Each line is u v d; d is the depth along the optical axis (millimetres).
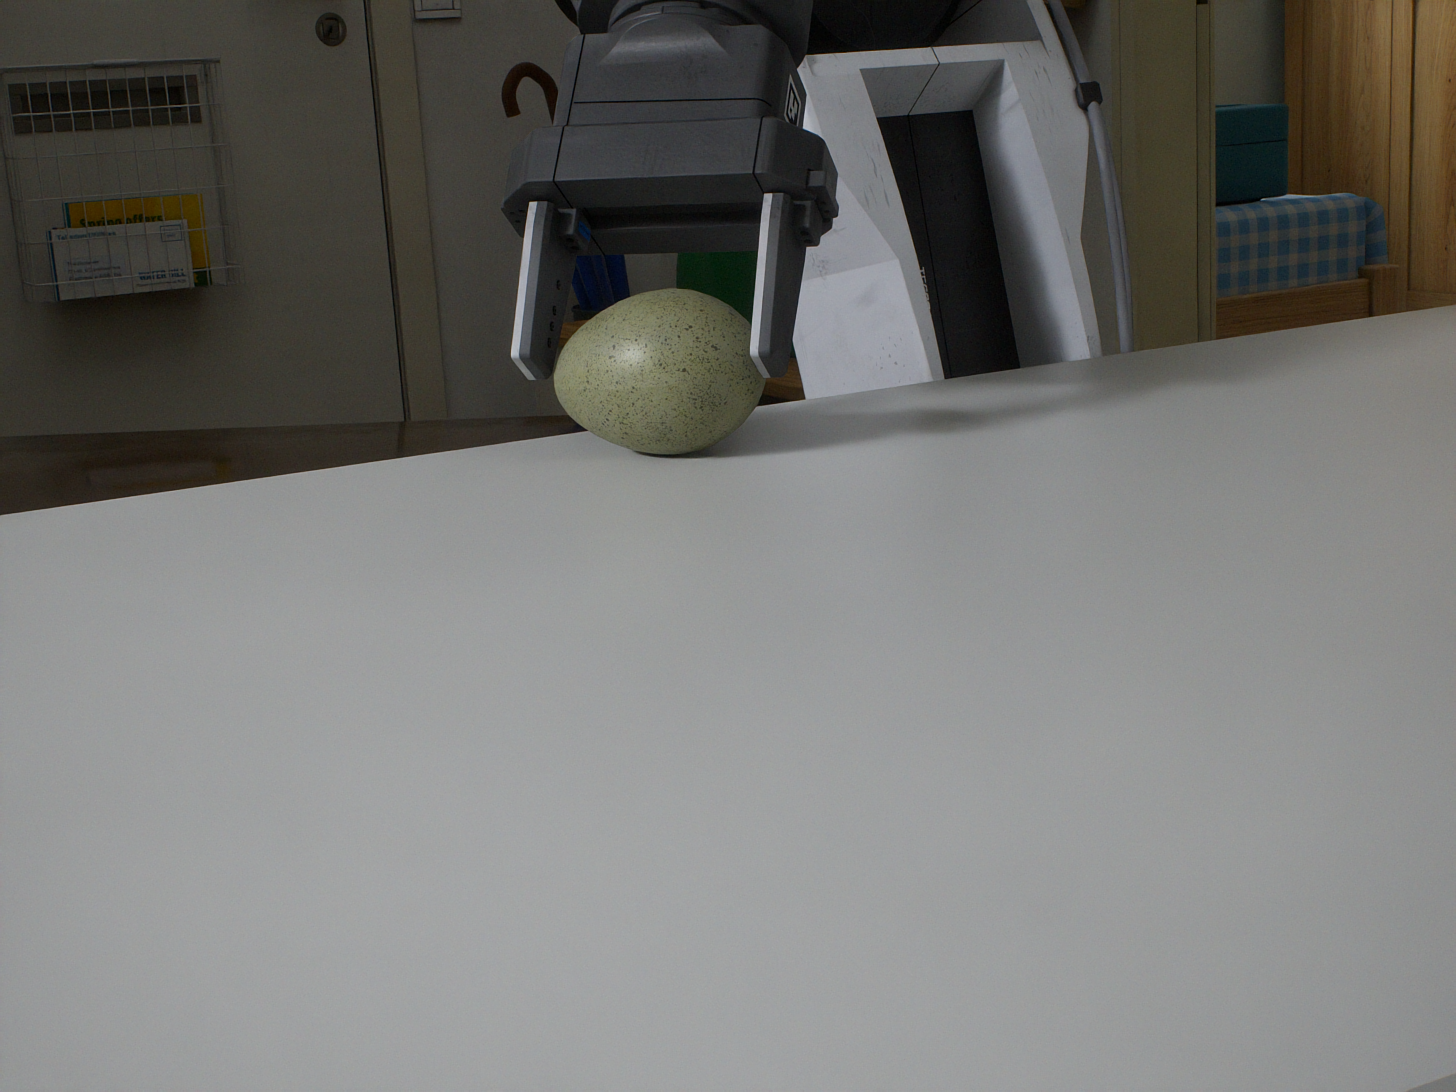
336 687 487
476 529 648
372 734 450
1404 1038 289
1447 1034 289
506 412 3795
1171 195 2646
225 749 446
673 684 473
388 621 544
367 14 3552
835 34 1006
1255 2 6074
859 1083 285
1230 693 443
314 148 3550
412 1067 297
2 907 367
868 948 327
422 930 345
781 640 504
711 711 452
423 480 733
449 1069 296
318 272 3589
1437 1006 297
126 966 338
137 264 3358
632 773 415
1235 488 641
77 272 3317
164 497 731
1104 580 541
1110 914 335
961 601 529
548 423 2599
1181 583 534
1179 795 385
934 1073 286
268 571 609
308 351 3605
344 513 685
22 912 364
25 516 712
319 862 378
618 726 445
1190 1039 292
